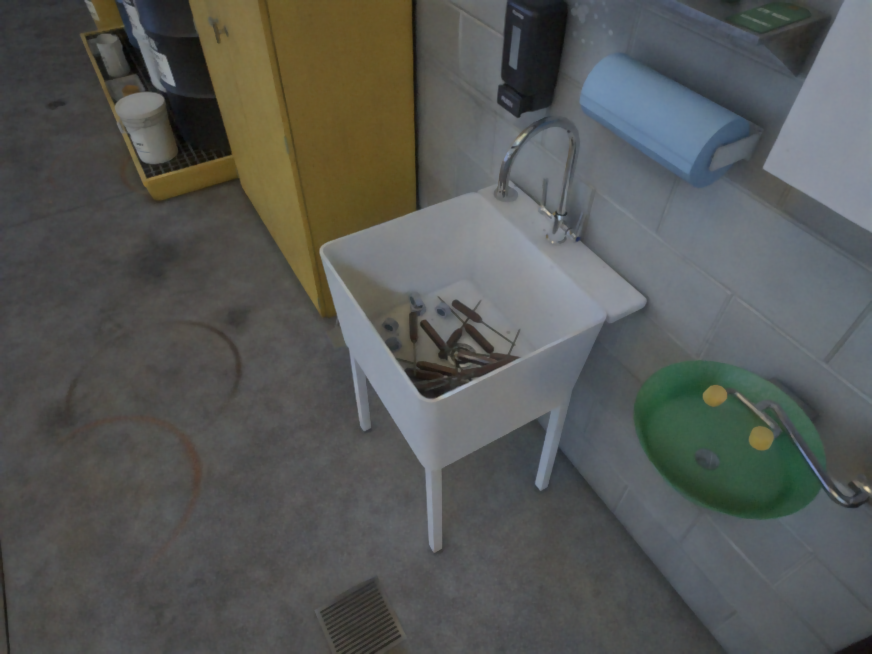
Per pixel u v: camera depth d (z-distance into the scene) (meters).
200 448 2.058
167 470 2.001
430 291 1.792
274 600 1.721
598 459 1.843
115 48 3.552
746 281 1.104
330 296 2.393
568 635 1.659
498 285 1.703
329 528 1.866
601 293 1.365
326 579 1.761
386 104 1.936
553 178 1.504
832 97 0.710
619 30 1.144
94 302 2.536
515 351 1.647
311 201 2.038
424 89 1.934
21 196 3.051
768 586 1.370
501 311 1.739
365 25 1.725
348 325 1.530
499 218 1.578
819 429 1.085
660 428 1.089
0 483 1.968
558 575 1.769
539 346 1.618
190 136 3.089
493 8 1.458
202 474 1.991
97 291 2.582
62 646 1.639
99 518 1.887
